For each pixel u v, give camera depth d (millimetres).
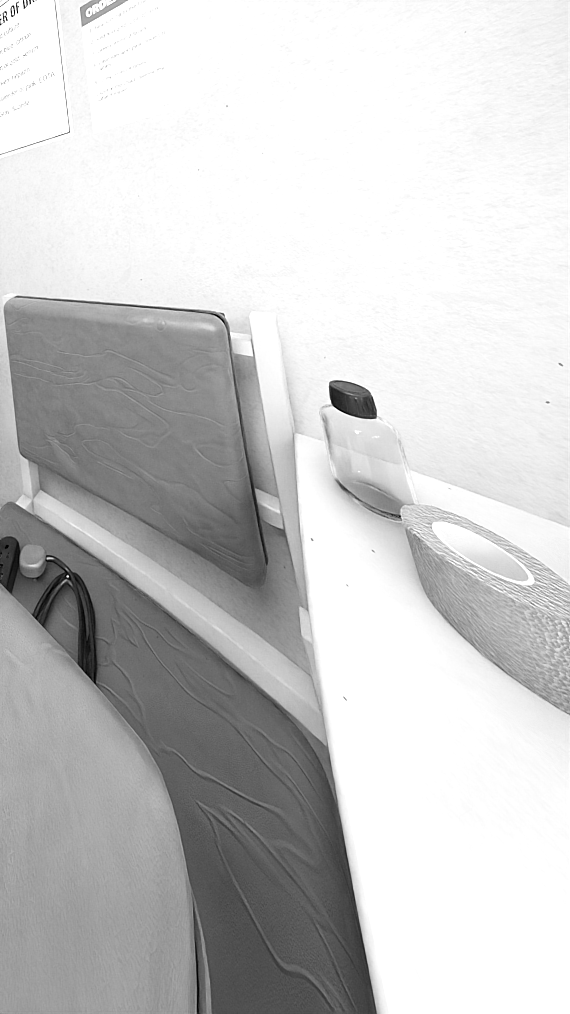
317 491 379
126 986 147
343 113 464
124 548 671
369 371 471
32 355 677
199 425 478
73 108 734
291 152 500
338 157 470
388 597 296
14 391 720
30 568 554
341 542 331
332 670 259
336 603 291
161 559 686
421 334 441
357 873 207
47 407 661
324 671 259
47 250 812
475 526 298
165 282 633
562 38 380
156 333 507
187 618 586
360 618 284
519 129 393
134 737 185
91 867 160
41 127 794
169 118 605
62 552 602
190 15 572
